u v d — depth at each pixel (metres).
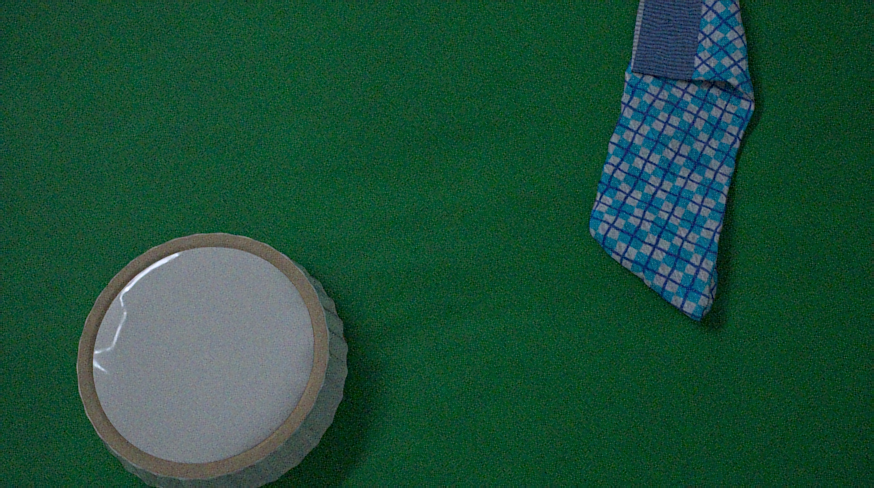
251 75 0.480
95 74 0.480
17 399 0.422
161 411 0.393
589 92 0.476
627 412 0.420
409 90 0.477
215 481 0.387
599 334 0.433
